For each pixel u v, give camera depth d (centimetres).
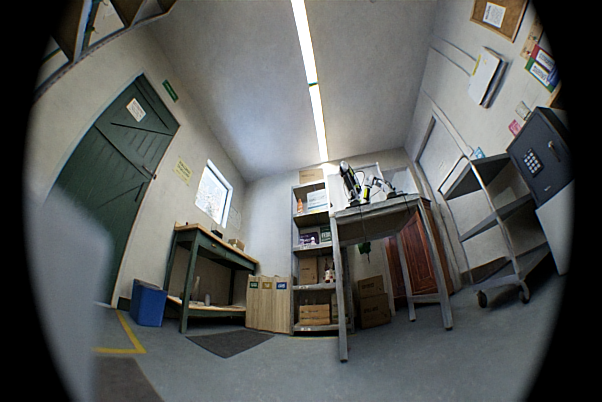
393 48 133.0
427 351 45.5
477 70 57.3
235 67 158.0
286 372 62.4
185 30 107.3
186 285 101.2
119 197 76.1
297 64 163.3
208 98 183.2
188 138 173.4
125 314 57.4
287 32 133.4
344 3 106.6
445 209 157.4
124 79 71.1
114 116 66.9
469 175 64.6
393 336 85.9
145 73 94.9
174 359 45.0
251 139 252.0
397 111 202.0
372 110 207.8
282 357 83.5
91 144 47.6
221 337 104.0
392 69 154.0
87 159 44.9
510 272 31.5
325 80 179.1
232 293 221.2
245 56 149.6
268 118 223.3
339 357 77.0
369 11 108.1
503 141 50.7
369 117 218.2
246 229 283.9
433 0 74.9
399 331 91.0
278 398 40.0
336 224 112.1
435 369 30.7
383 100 192.0
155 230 113.3
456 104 101.7
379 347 75.9
